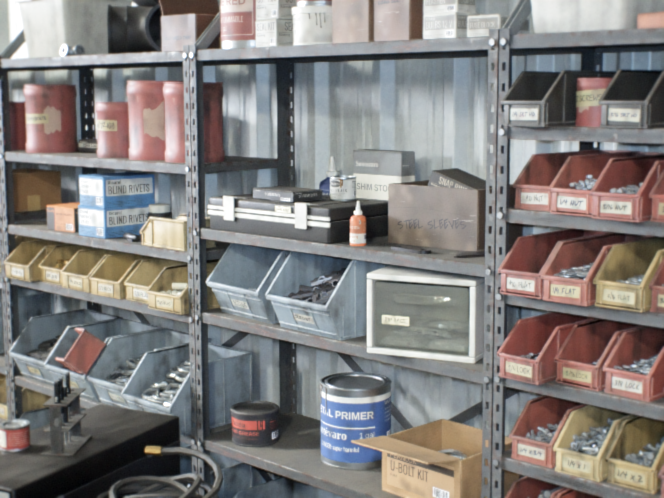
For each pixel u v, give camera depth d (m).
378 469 2.563
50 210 3.229
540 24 2.030
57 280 3.216
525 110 1.992
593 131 1.929
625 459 2.036
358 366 2.846
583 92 1.971
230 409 2.762
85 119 3.545
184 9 2.847
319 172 2.925
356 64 2.821
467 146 2.599
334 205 2.477
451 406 2.682
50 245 3.312
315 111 2.903
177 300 2.774
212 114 2.783
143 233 2.902
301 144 2.988
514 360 2.064
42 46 3.239
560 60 2.405
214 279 2.726
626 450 2.036
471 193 2.274
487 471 2.164
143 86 2.864
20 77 3.955
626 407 1.939
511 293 2.051
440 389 2.733
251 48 2.521
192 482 2.222
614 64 2.316
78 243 3.101
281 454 2.673
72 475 2.228
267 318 2.599
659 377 1.936
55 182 3.533
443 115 2.616
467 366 2.193
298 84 2.971
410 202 2.388
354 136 2.851
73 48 3.092
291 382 3.021
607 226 1.929
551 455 2.072
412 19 2.248
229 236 2.642
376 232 2.528
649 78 2.008
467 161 2.604
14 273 3.322
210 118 2.780
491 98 2.068
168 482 2.223
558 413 2.243
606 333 2.146
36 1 3.211
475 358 2.217
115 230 3.051
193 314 2.764
